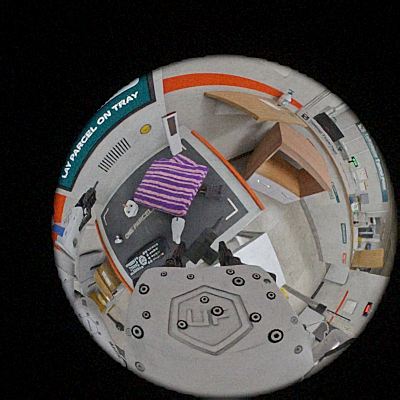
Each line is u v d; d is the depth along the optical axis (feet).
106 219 0.690
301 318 4.425
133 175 0.792
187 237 0.946
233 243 3.772
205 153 0.990
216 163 1.016
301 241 4.595
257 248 1.664
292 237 4.421
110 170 0.461
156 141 0.719
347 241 2.427
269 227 4.109
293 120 0.673
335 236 3.225
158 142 0.757
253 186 3.576
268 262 1.714
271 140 1.869
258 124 1.796
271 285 0.183
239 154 3.467
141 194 0.750
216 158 1.017
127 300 2.567
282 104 0.680
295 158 1.588
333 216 2.943
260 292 0.165
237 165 3.851
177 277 0.185
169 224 0.909
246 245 1.628
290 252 4.396
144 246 0.843
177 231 0.786
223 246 0.423
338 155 1.141
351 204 1.660
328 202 2.895
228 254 0.366
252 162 3.115
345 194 1.800
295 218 4.485
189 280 0.183
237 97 0.475
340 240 2.928
